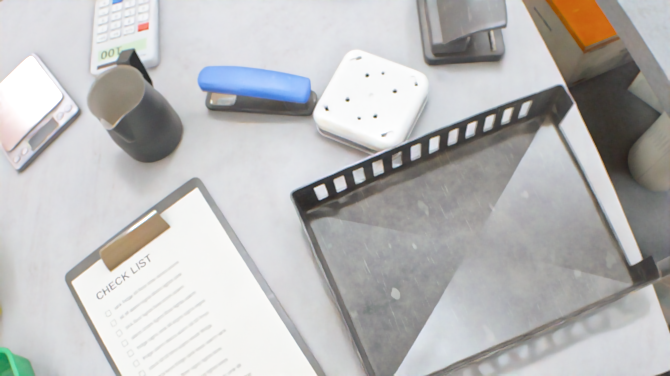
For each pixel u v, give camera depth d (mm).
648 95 873
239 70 589
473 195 616
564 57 843
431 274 617
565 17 775
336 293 592
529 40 619
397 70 594
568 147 604
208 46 655
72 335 656
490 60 618
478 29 561
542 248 607
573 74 857
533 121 612
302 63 643
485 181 615
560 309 603
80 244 659
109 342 646
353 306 623
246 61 649
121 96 606
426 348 615
